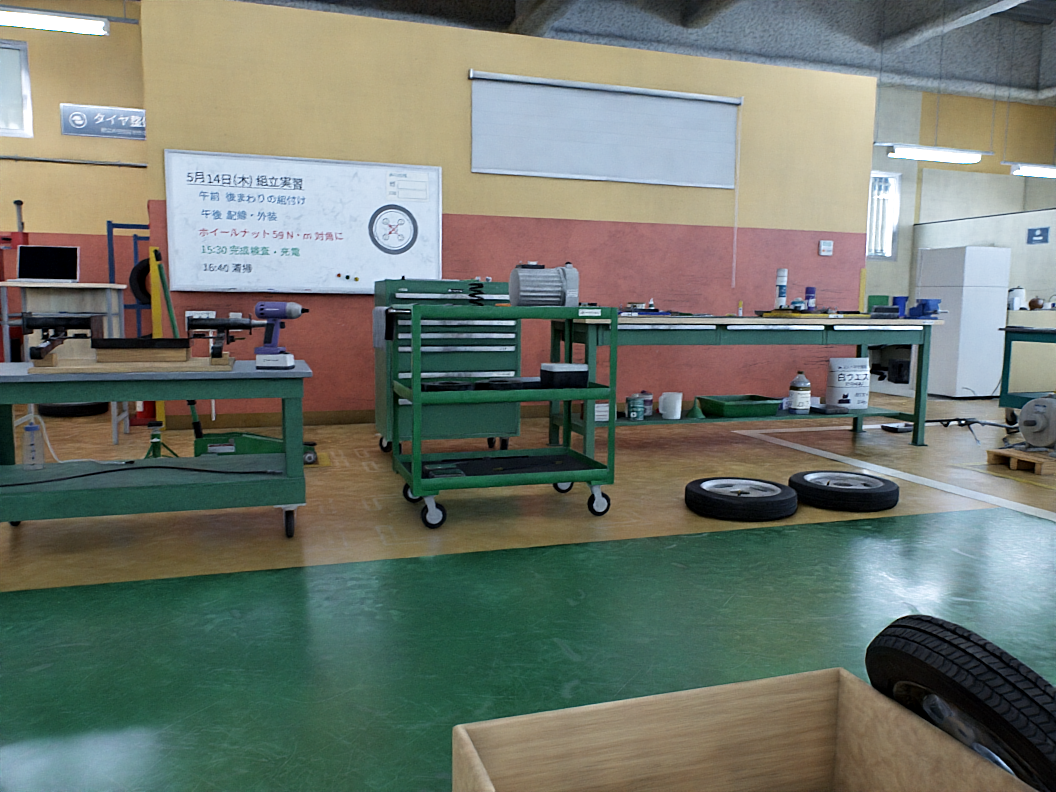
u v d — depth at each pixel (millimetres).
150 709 1729
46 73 7878
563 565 2716
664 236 6379
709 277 6542
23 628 2144
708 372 6637
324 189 5545
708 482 3623
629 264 6313
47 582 2496
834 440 5345
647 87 6198
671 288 6448
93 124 8043
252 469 3056
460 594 2434
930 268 8009
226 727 1660
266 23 5327
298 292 5498
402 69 5625
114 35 8019
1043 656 2050
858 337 4949
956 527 3249
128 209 8229
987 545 3007
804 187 6723
